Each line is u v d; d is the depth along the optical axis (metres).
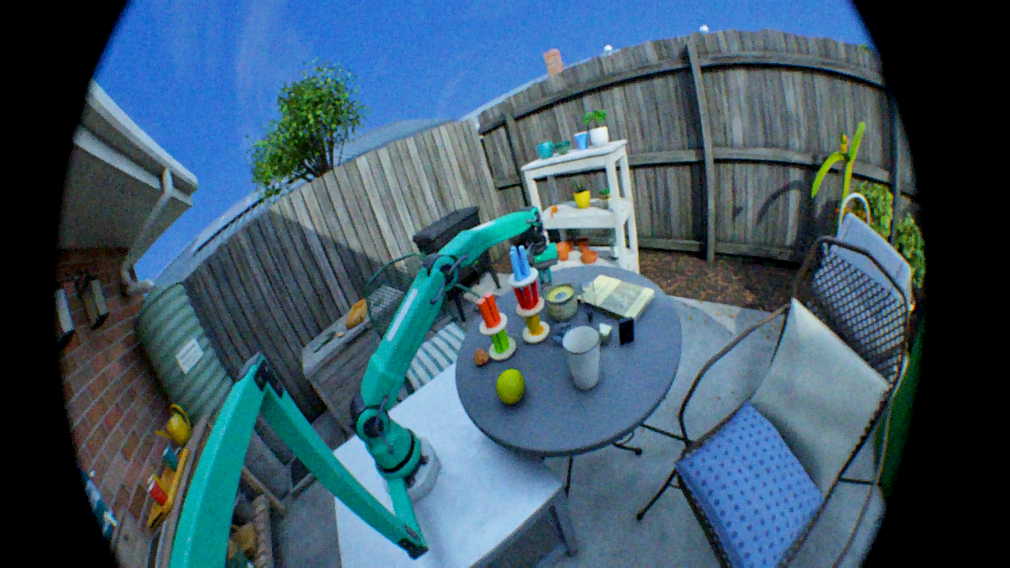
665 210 1.869
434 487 0.571
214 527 0.058
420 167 2.481
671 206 1.810
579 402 0.491
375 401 0.493
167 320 0.708
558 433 0.454
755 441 0.340
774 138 0.895
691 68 1.164
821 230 0.773
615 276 0.793
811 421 0.234
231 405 0.140
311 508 1.154
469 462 0.606
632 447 0.922
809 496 0.153
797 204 0.910
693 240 1.776
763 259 1.303
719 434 0.444
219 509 0.071
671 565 0.513
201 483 0.068
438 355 1.145
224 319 1.347
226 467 0.097
